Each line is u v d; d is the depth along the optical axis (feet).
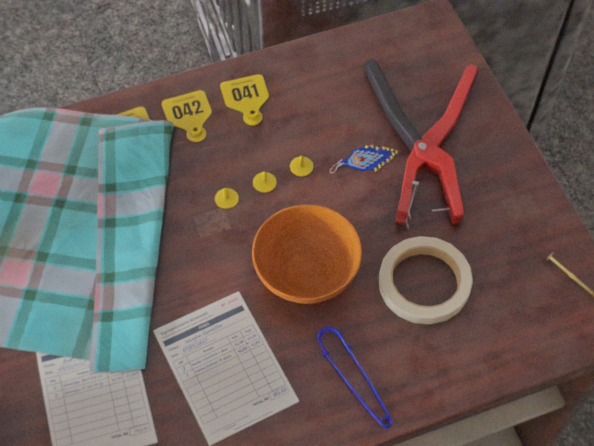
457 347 3.534
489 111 4.059
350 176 3.899
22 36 8.127
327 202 3.839
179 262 3.706
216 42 7.133
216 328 3.567
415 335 3.557
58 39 8.111
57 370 3.485
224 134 4.001
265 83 4.132
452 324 3.579
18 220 3.793
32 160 3.932
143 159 3.896
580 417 6.493
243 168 3.918
